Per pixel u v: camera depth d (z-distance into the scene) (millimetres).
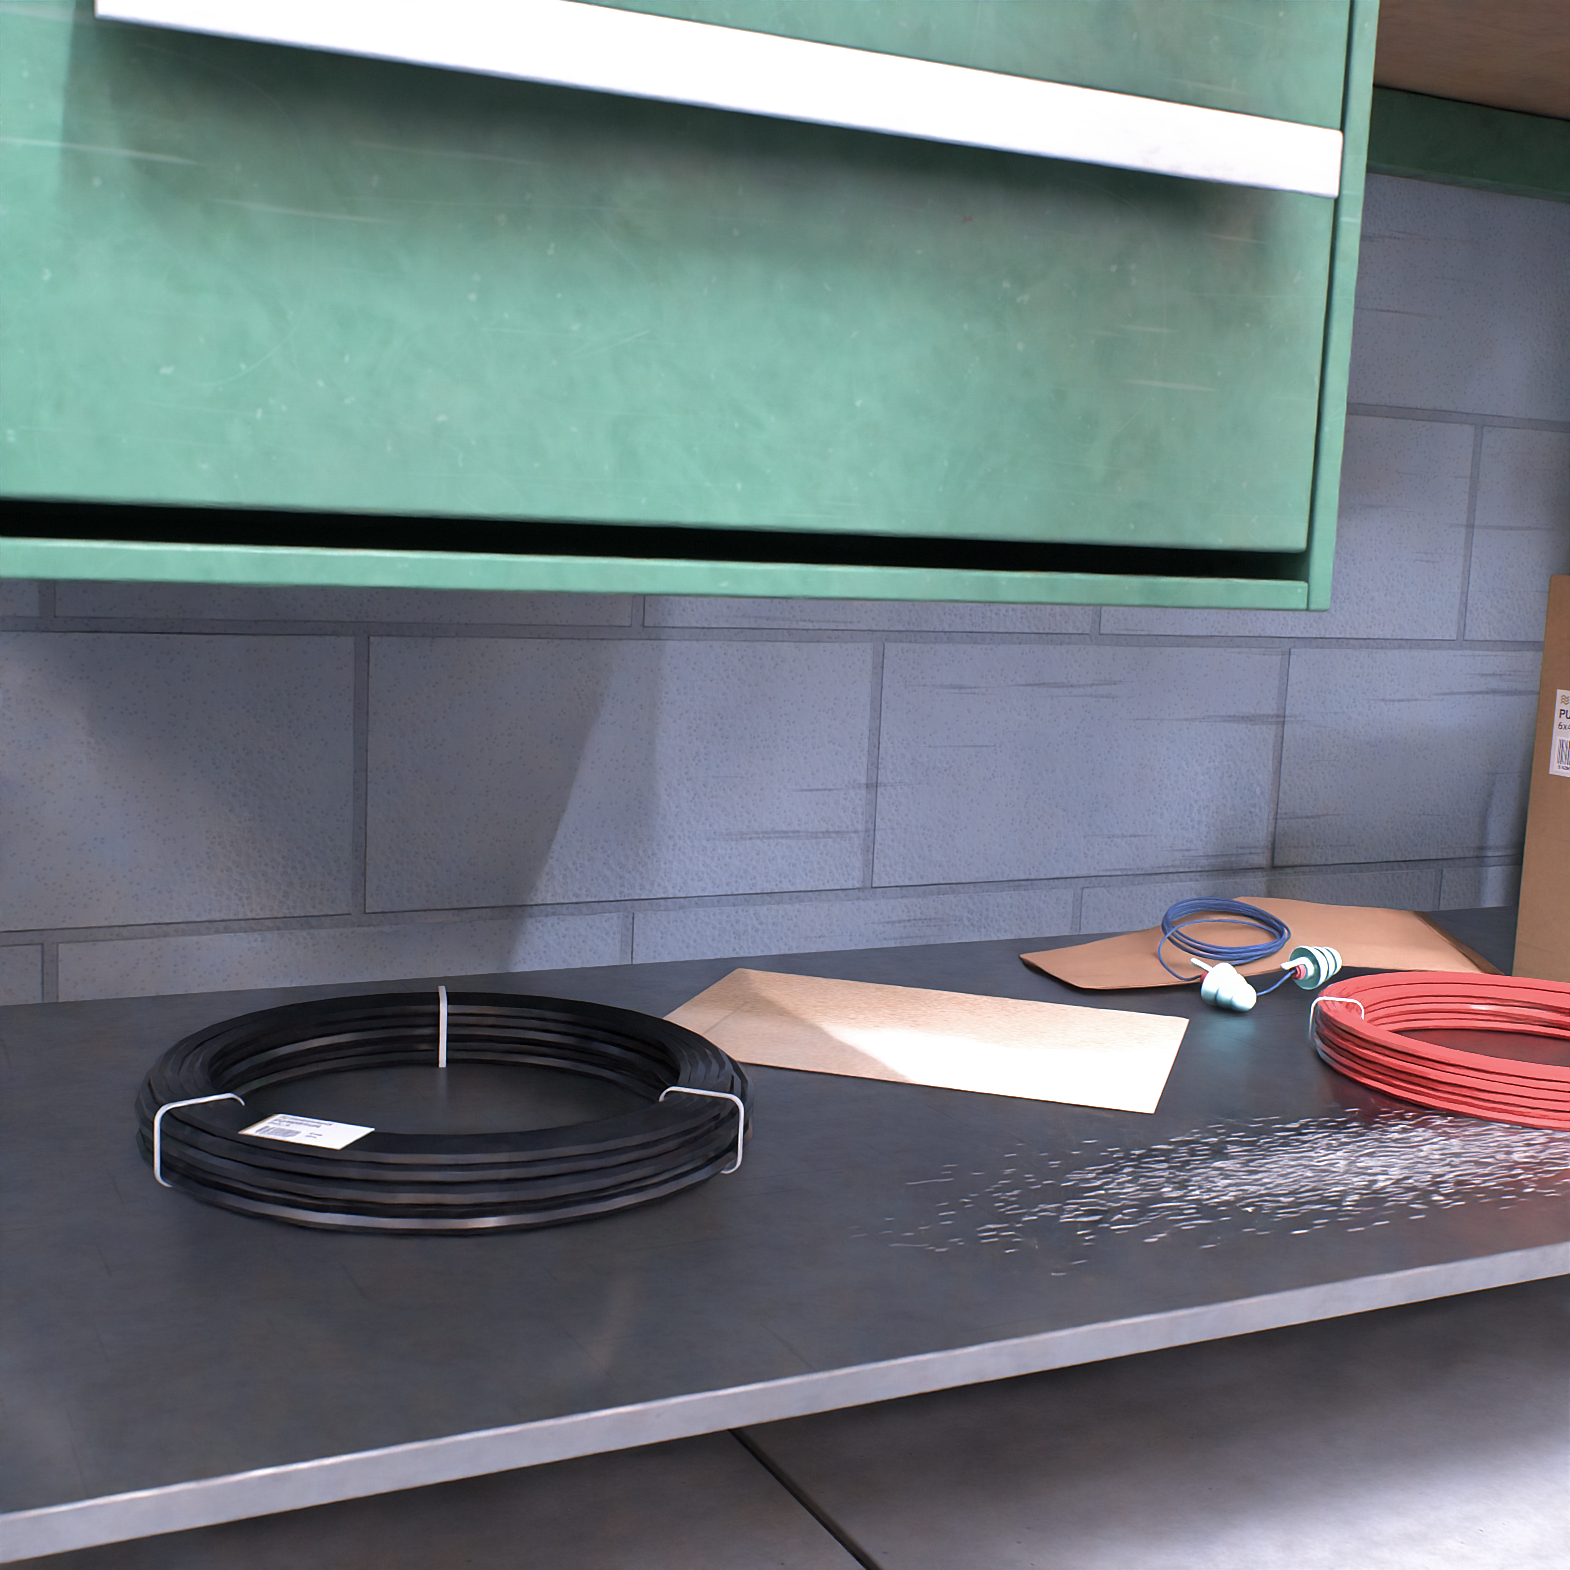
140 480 575
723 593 664
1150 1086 1121
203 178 571
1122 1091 1108
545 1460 681
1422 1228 910
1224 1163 993
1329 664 1697
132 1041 1130
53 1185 889
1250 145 693
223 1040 1006
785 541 1186
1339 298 763
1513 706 1802
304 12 544
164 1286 781
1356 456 1677
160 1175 897
